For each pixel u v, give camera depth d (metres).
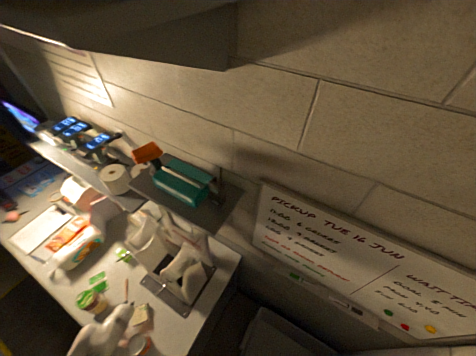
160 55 0.328
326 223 0.666
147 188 0.806
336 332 1.302
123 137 1.073
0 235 1.349
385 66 0.352
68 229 1.350
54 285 1.159
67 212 1.468
